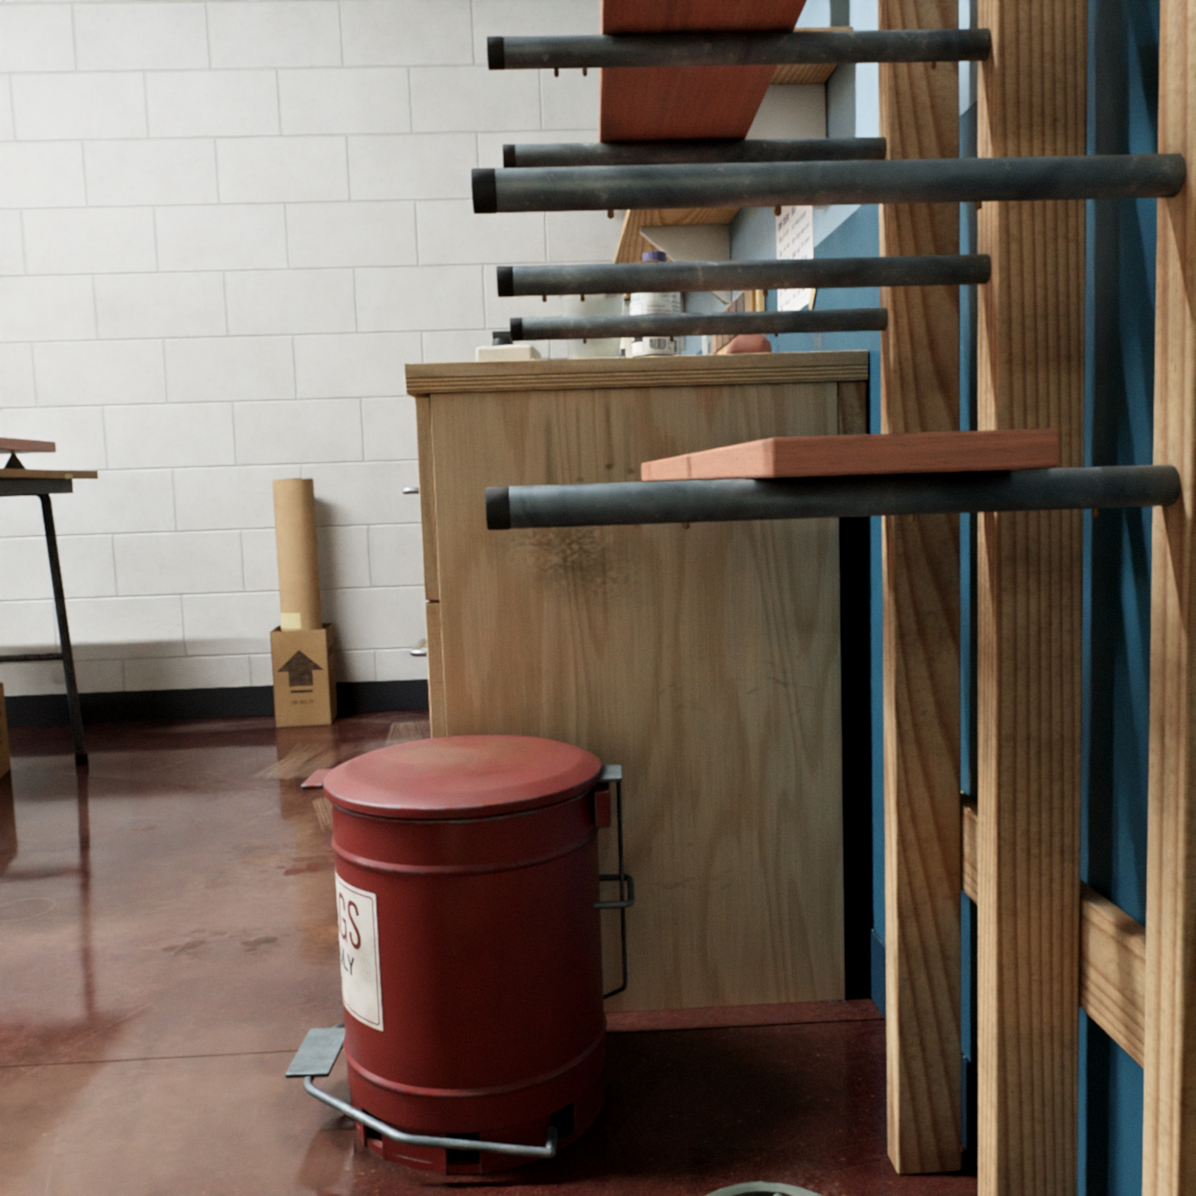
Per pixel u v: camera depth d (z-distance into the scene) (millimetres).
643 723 1527
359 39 3552
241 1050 1494
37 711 3708
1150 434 798
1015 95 823
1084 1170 946
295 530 3515
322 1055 1334
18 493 2807
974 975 1186
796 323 1098
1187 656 602
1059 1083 900
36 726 3694
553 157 1072
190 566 3689
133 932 1913
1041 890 884
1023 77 822
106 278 3588
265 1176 1216
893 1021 1174
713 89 945
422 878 1176
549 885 1212
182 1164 1243
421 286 3635
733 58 823
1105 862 889
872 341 1470
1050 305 839
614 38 815
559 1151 1244
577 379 1468
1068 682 868
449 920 1177
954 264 841
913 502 595
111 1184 1211
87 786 2898
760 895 1559
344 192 3596
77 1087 1414
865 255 1487
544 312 3661
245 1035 1535
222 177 3574
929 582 1120
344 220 3604
